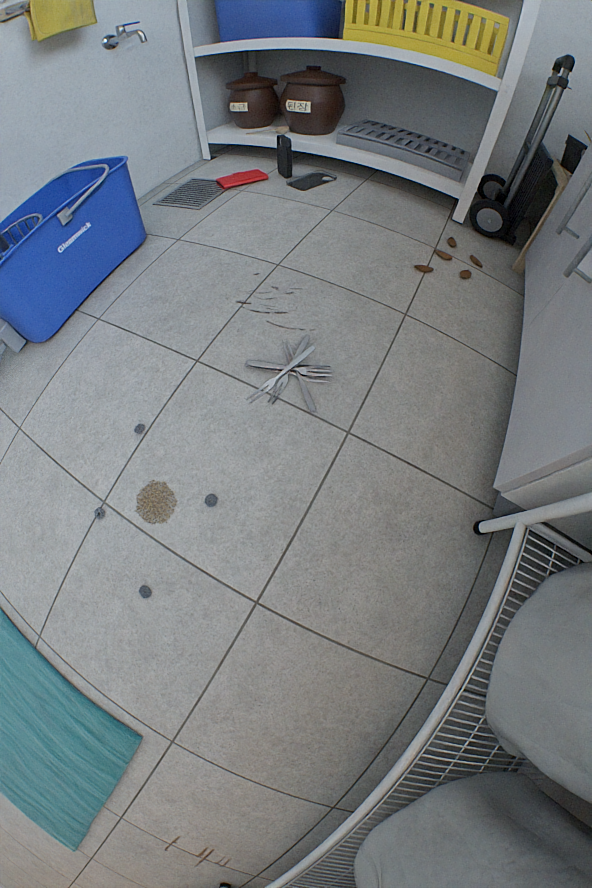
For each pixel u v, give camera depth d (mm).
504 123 509
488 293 631
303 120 654
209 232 689
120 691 380
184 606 431
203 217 716
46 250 434
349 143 673
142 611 426
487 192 760
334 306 599
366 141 644
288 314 592
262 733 367
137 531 465
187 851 253
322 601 436
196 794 317
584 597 214
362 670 401
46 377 559
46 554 447
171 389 542
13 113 232
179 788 319
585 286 280
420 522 470
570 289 324
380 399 534
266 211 718
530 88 324
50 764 298
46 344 588
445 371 554
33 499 477
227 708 380
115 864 199
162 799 306
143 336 581
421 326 587
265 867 244
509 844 81
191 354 564
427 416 525
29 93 217
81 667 388
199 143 810
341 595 438
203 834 278
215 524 471
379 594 437
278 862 252
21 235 466
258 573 449
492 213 630
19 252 379
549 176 583
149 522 469
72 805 260
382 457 503
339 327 582
